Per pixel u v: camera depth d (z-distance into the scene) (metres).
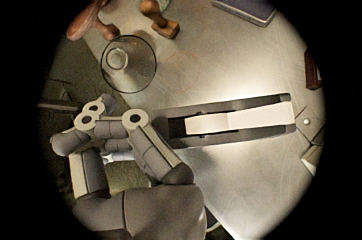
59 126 1.624
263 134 0.129
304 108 0.144
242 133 0.145
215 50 0.197
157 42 0.241
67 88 2.029
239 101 0.148
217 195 0.184
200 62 0.206
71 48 2.119
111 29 0.279
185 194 0.079
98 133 0.103
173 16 0.231
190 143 0.155
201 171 0.196
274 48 0.163
